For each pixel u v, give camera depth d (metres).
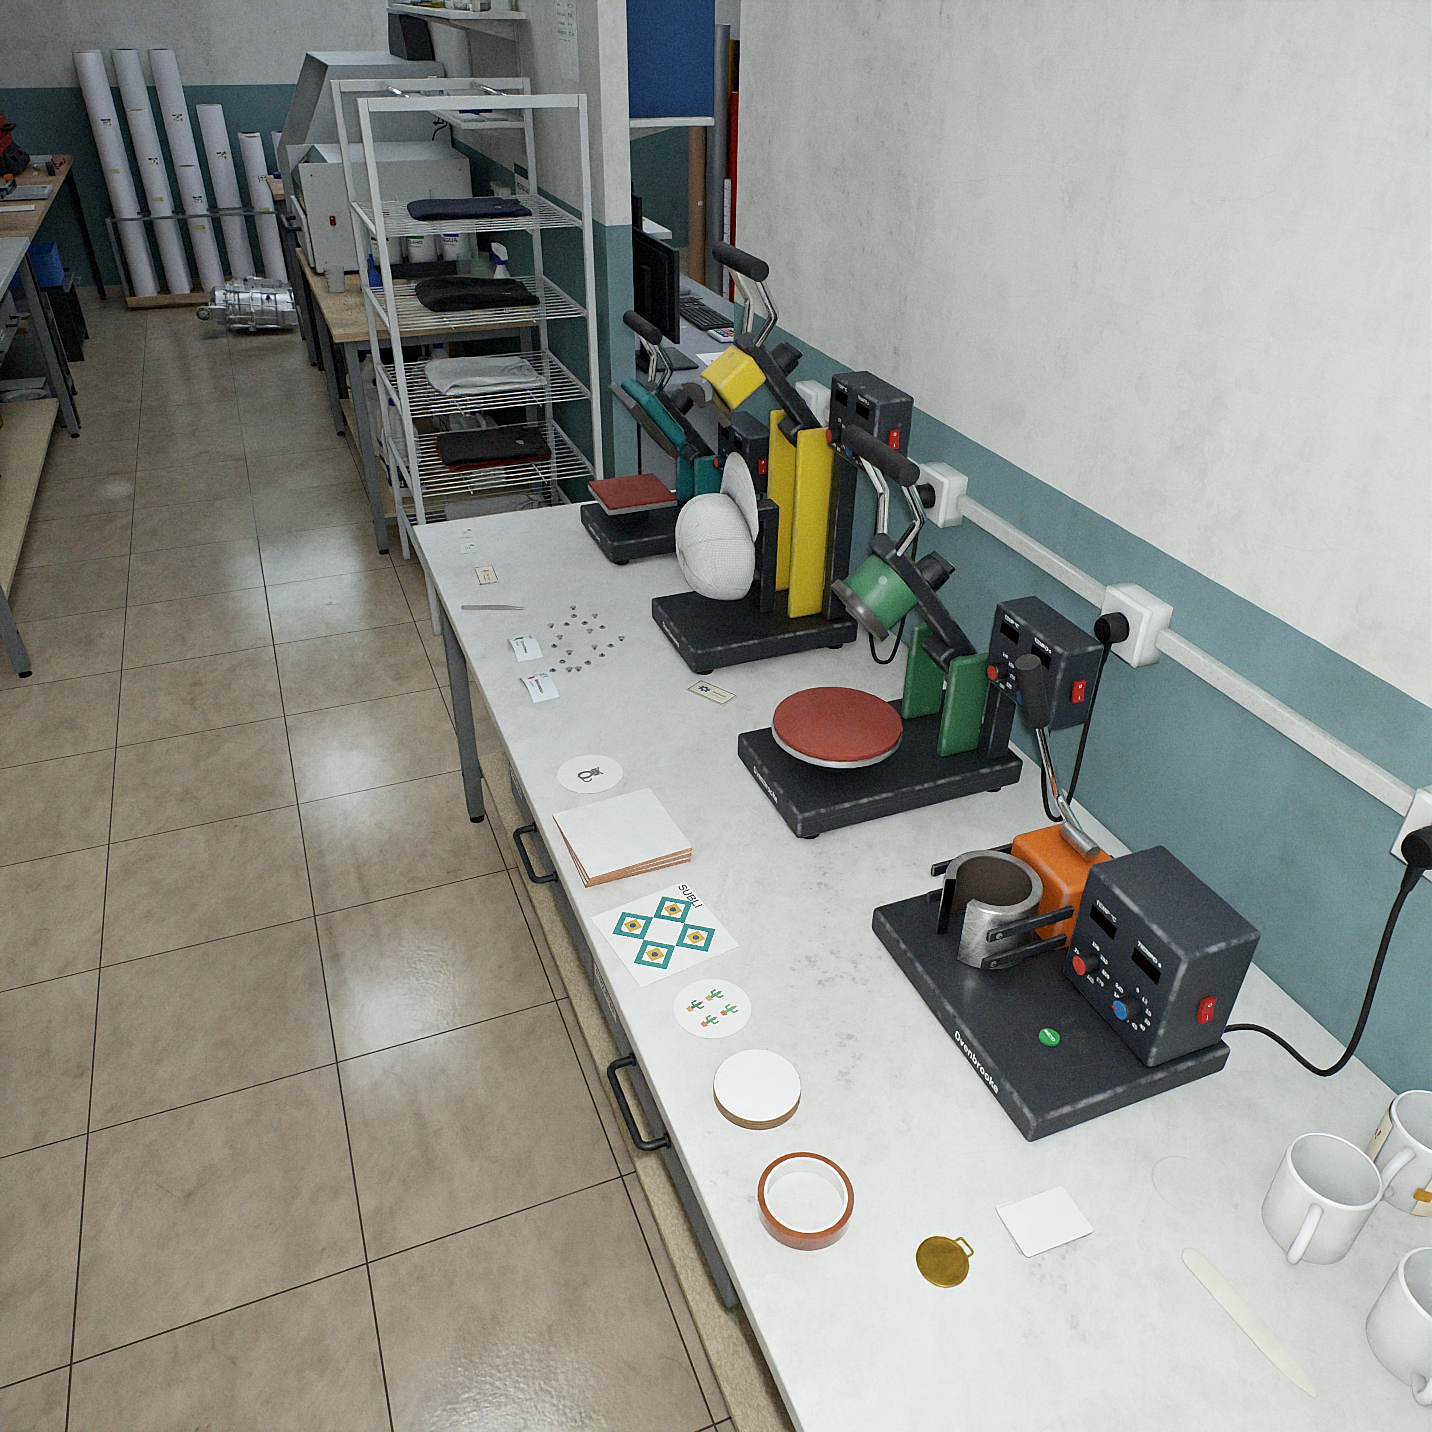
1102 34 1.326
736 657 1.943
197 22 6.883
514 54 3.743
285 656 3.558
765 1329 1.004
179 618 3.759
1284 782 1.293
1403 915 1.180
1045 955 1.326
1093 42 1.342
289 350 6.455
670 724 1.818
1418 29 0.986
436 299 3.325
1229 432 1.267
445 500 4.076
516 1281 1.861
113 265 7.375
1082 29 1.354
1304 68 1.094
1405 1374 0.964
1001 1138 1.173
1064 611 1.607
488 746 3.155
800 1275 1.046
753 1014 1.310
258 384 5.913
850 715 1.627
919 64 1.671
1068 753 1.665
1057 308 1.494
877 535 1.497
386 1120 2.120
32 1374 1.728
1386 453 1.094
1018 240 1.541
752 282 2.364
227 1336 1.780
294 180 4.549
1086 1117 1.168
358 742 3.164
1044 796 1.605
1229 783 1.374
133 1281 1.853
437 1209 1.968
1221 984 1.146
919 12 1.646
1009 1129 1.182
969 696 1.605
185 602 3.855
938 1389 0.963
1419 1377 0.951
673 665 1.975
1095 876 1.202
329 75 4.636
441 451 3.685
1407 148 1.015
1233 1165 1.150
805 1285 1.038
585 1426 1.676
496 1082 2.196
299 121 5.518
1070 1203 1.105
